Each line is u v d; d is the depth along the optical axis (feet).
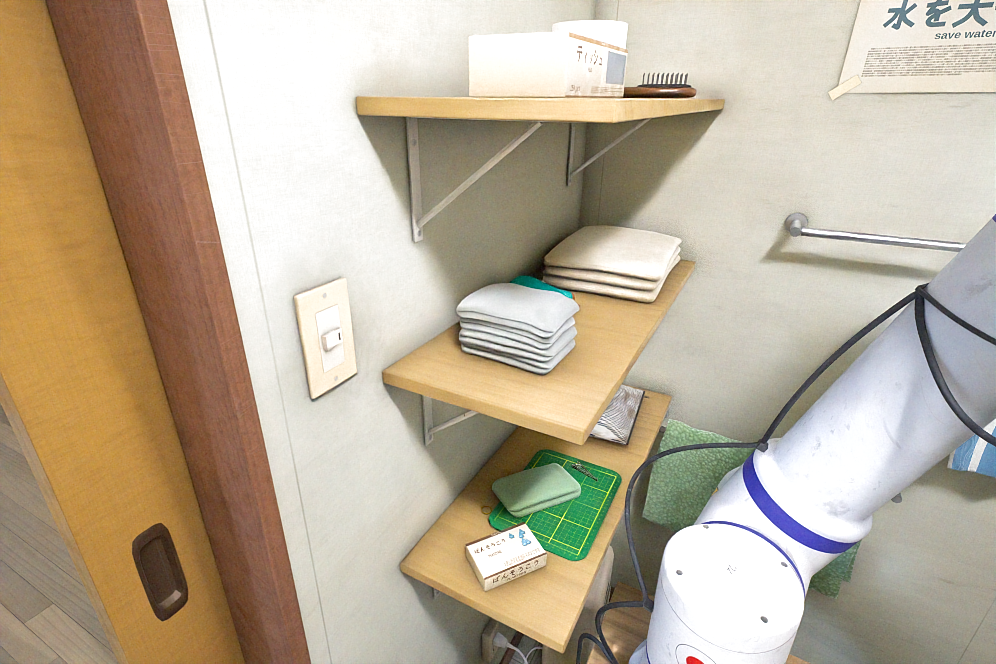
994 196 2.831
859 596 4.021
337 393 1.960
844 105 2.991
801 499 2.149
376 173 1.902
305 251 1.684
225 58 1.329
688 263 3.610
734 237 3.517
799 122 3.118
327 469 2.000
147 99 1.226
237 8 1.331
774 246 3.422
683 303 3.847
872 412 1.898
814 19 2.919
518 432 3.651
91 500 1.636
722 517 2.388
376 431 2.230
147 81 1.202
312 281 1.736
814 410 2.152
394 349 2.223
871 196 3.082
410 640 2.926
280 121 1.506
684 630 1.985
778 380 3.721
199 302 1.437
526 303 2.156
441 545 2.728
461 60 2.222
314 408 1.869
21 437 1.492
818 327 3.472
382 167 1.924
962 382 1.693
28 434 1.455
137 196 1.393
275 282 1.605
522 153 2.910
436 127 2.163
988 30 2.615
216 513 1.891
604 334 2.514
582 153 3.754
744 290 3.610
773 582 1.994
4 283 1.341
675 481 4.055
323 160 1.673
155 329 1.612
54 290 1.437
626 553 4.991
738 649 1.871
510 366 2.206
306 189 1.637
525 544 2.622
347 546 2.217
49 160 1.370
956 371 1.693
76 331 1.503
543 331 2.060
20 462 7.246
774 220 3.367
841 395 2.021
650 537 4.782
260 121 1.450
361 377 2.066
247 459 1.636
